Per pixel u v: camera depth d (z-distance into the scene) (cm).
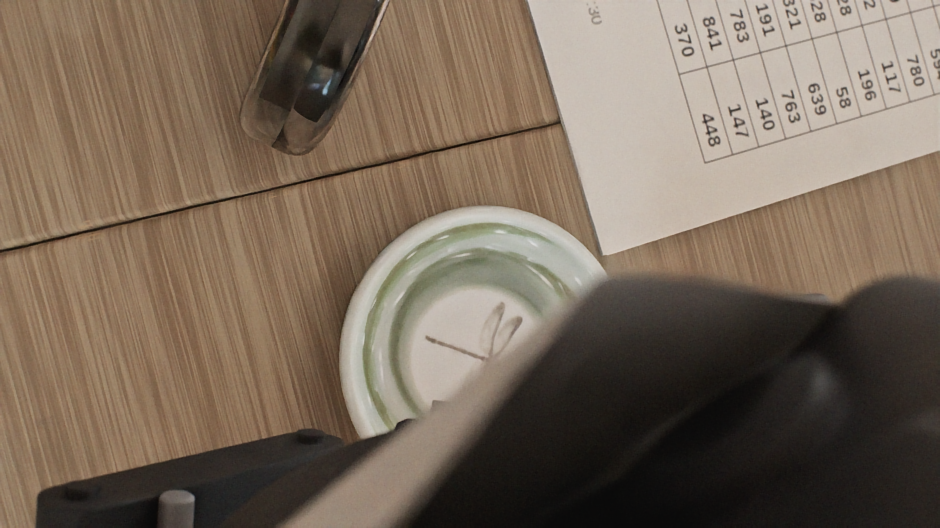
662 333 5.2
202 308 34.6
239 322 34.9
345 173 36.3
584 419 5.9
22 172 33.4
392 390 35.1
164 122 34.7
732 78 40.3
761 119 40.5
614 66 39.0
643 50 39.3
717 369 6.1
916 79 42.6
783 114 40.8
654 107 39.3
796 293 40.8
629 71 39.1
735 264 40.2
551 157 38.4
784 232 40.8
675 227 39.2
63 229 33.6
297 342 35.4
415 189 36.9
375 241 36.4
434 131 37.2
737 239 40.2
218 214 34.9
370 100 36.6
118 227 34.1
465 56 37.7
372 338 34.8
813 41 41.4
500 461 5.9
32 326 33.1
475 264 36.3
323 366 35.6
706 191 39.7
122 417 33.7
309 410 35.3
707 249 39.9
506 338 36.5
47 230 33.4
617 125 38.8
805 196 41.2
